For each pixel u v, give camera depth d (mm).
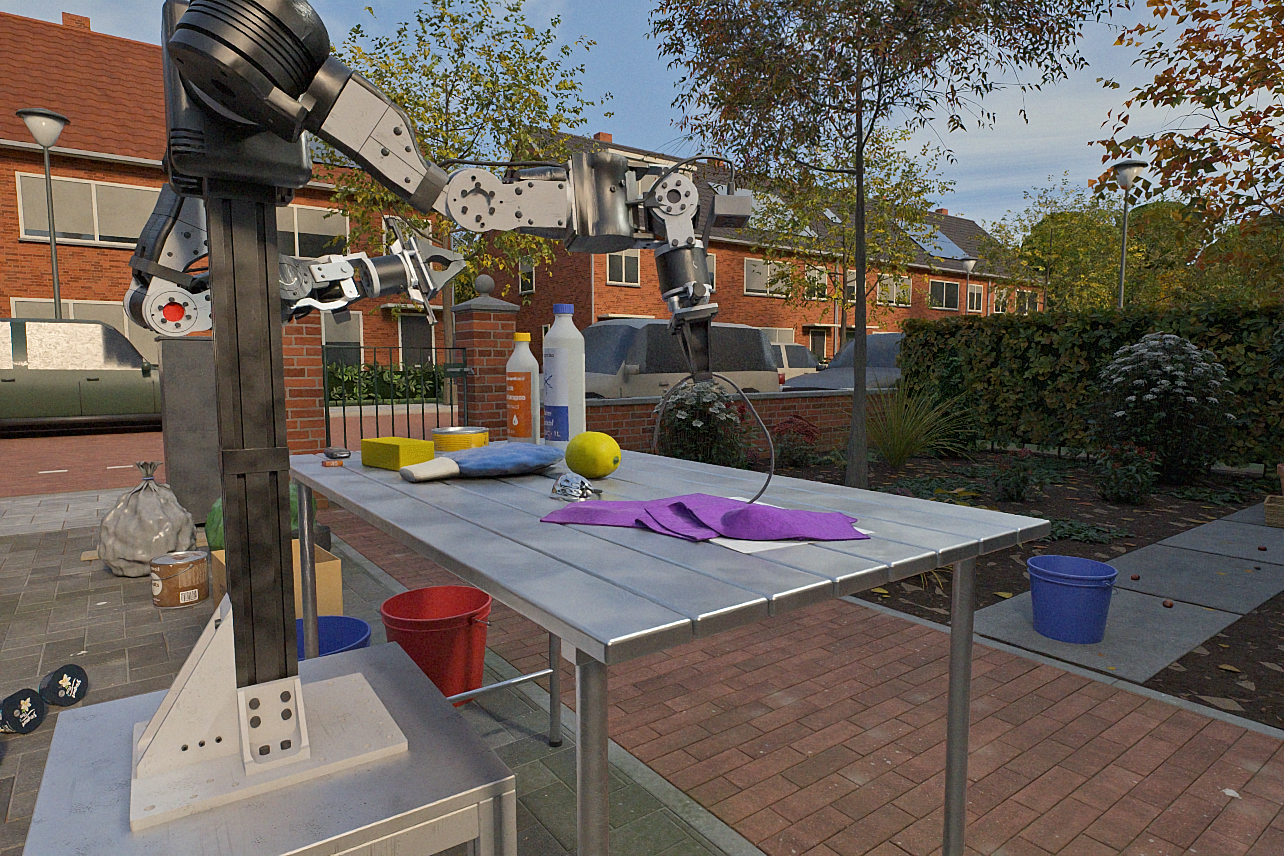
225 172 700
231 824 674
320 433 4470
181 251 850
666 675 2103
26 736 1764
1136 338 6160
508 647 2311
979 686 2028
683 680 2074
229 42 583
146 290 849
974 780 1571
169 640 2373
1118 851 1348
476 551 684
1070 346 6520
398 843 691
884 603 2734
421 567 3216
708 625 514
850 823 1425
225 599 802
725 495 972
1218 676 2096
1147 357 5403
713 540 724
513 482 1081
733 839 1377
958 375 6690
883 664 2175
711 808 1473
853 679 2078
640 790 1536
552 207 728
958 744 873
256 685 783
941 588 2919
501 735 1764
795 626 2491
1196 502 4695
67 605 2719
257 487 771
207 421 3959
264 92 608
